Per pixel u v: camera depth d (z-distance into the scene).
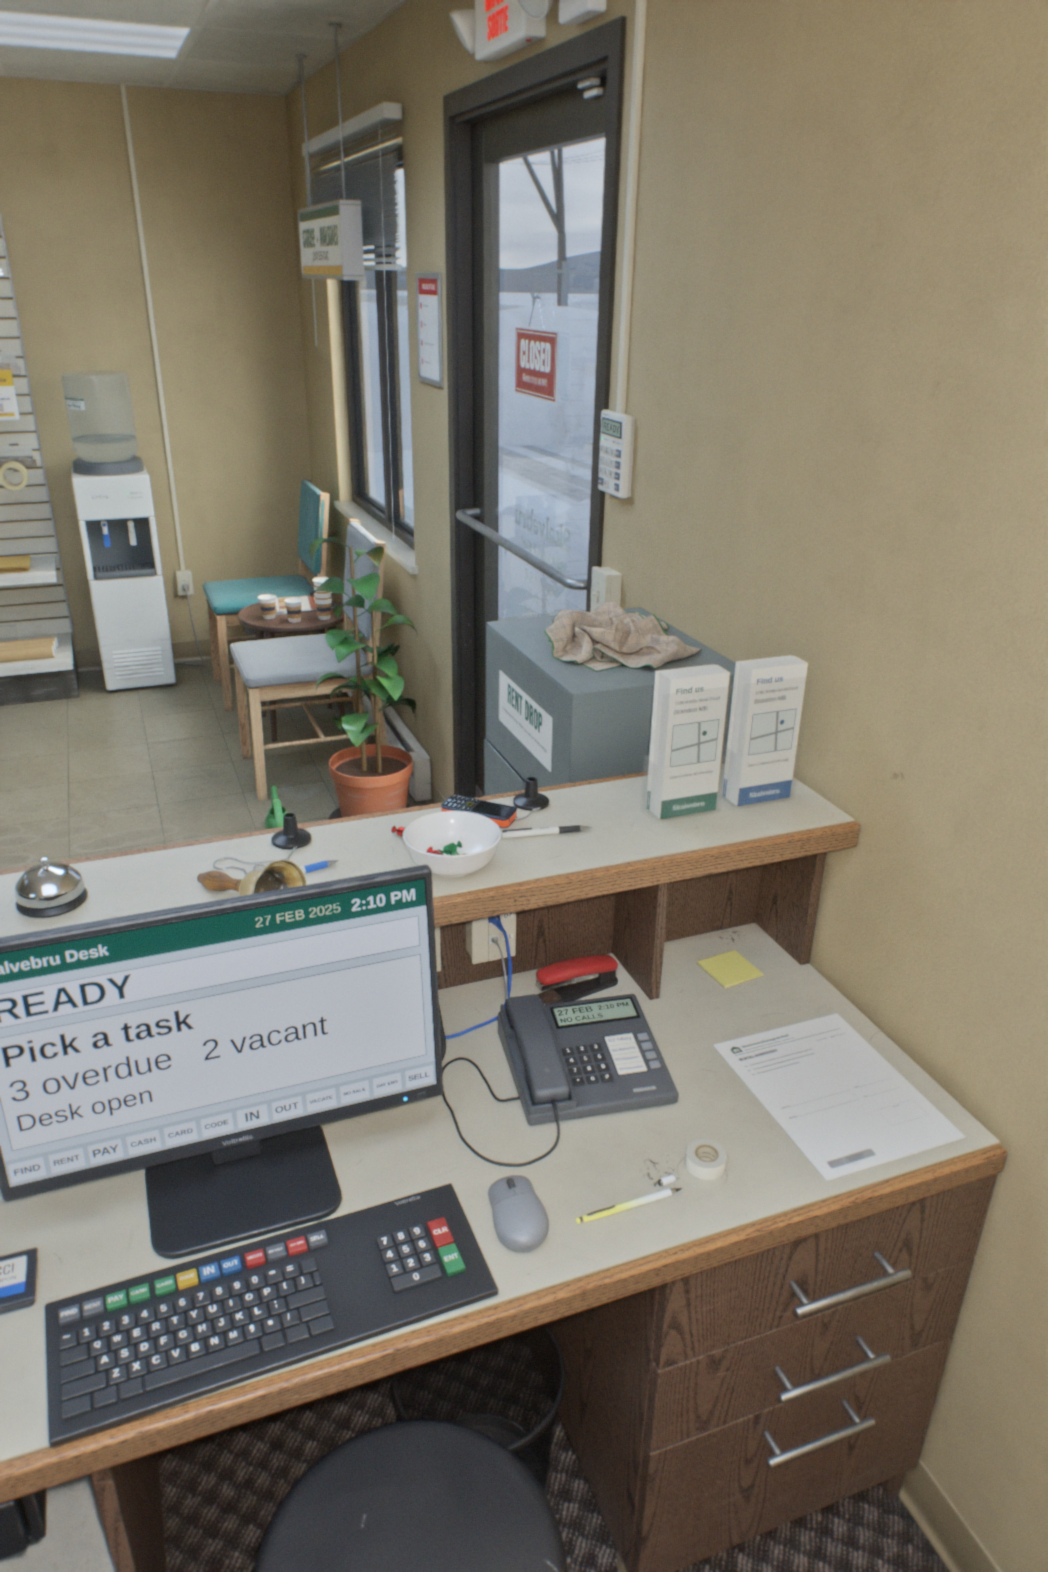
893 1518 1.710
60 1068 1.138
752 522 1.755
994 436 1.260
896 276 1.371
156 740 4.487
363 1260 1.199
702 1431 1.411
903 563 1.436
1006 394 1.235
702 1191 1.320
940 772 1.427
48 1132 1.157
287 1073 1.240
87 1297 1.147
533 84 2.268
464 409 3.063
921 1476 1.694
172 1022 1.167
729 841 1.526
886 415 1.425
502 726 2.058
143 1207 1.284
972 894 1.404
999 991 1.384
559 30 2.139
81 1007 1.124
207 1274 1.170
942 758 1.420
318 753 4.393
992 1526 1.553
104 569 4.781
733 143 1.654
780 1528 1.694
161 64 3.939
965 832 1.400
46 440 4.790
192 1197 1.282
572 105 2.235
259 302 4.871
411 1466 1.211
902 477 1.414
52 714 4.730
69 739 4.482
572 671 1.809
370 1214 1.254
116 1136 1.188
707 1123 1.427
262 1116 1.247
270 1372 1.088
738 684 1.566
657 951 1.629
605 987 1.687
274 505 5.260
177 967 1.148
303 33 3.388
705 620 1.940
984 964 1.402
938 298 1.310
